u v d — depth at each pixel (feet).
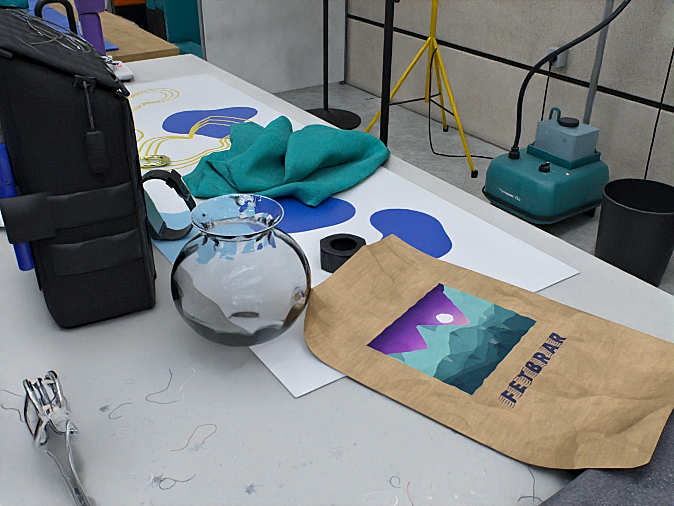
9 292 1.887
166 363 1.628
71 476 1.329
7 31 1.488
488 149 10.966
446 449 1.397
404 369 1.605
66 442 1.340
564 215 8.263
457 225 2.248
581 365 1.628
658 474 1.243
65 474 1.301
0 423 1.452
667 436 1.313
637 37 8.580
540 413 1.481
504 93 10.637
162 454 1.379
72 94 1.468
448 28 11.251
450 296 1.873
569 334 1.735
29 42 1.486
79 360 1.635
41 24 1.778
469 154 9.955
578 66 9.402
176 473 1.337
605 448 1.306
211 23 11.868
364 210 2.339
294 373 1.593
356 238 2.025
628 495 1.203
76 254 1.626
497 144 11.058
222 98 3.419
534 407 1.498
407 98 12.612
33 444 1.282
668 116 8.529
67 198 1.556
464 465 1.361
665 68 8.391
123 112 1.537
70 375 1.587
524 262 2.044
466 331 1.736
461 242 2.148
